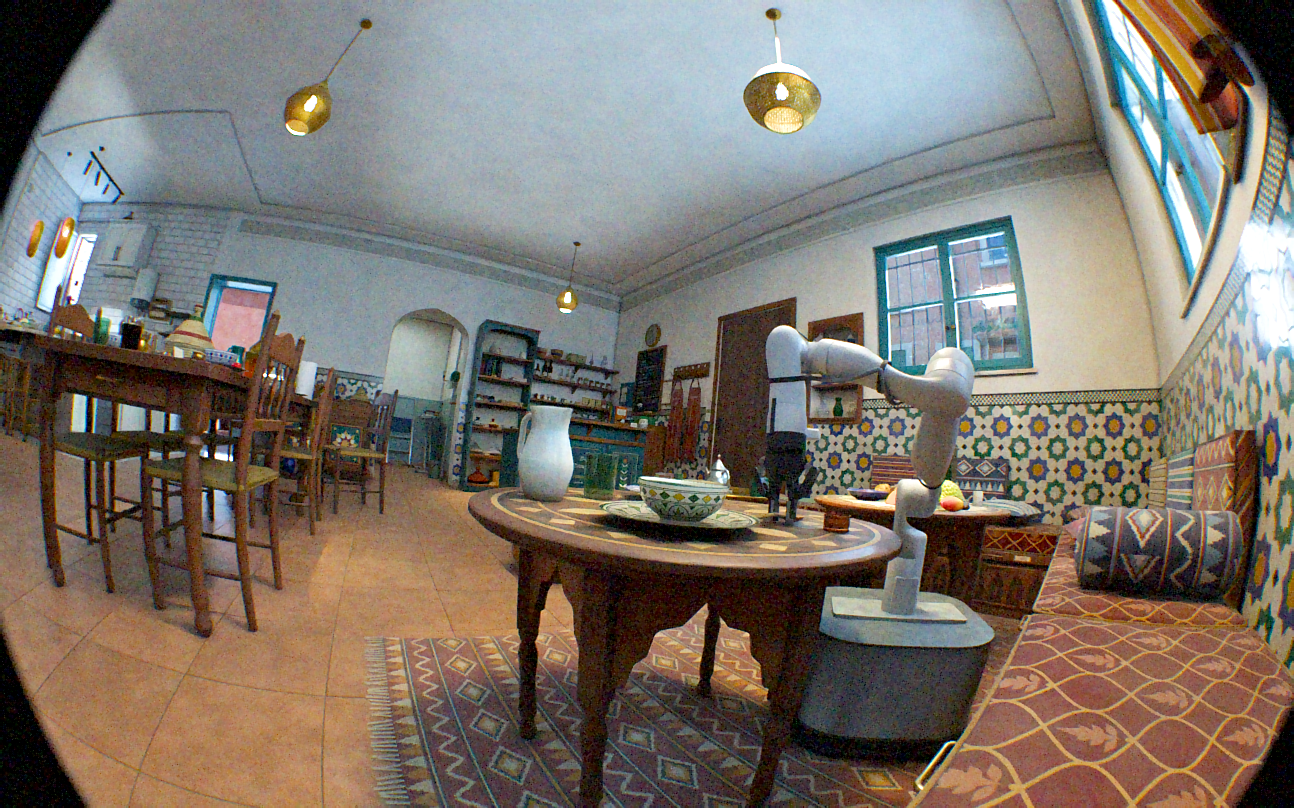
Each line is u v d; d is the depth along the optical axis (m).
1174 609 0.304
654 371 5.354
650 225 4.206
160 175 1.770
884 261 3.017
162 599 0.601
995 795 0.151
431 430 6.991
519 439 0.841
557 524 0.548
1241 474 0.288
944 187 2.503
